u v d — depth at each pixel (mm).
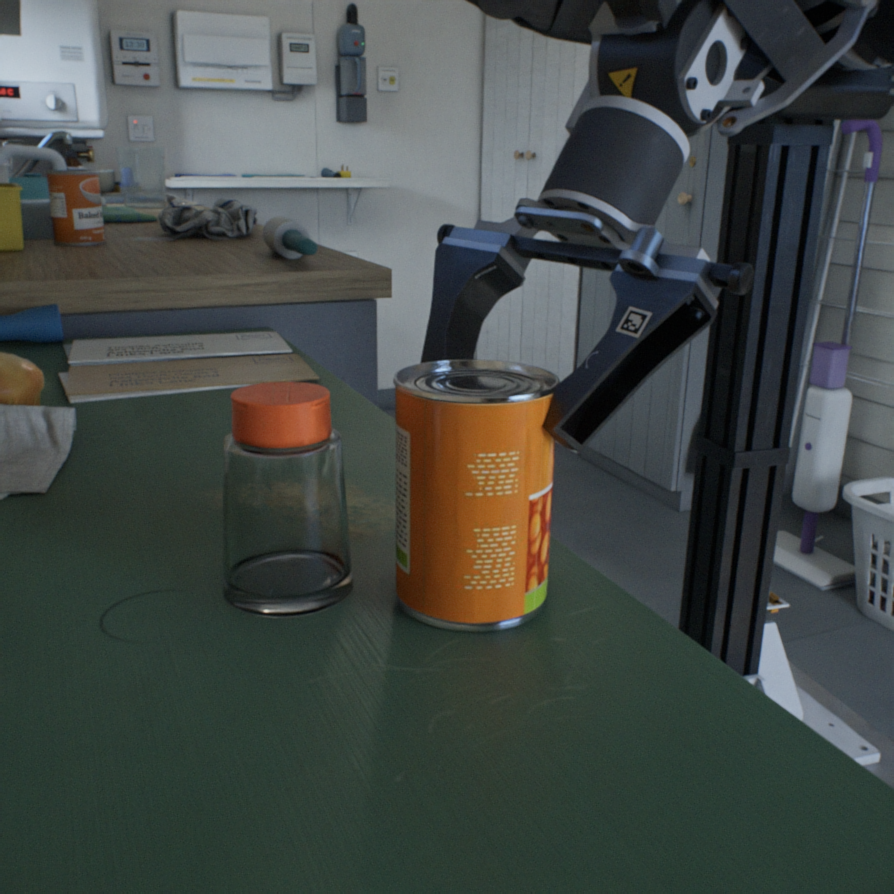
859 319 2741
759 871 280
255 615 429
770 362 841
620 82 448
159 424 724
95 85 2949
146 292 1100
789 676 966
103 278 1080
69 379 839
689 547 945
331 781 317
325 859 282
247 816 300
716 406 879
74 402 783
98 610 432
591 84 461
